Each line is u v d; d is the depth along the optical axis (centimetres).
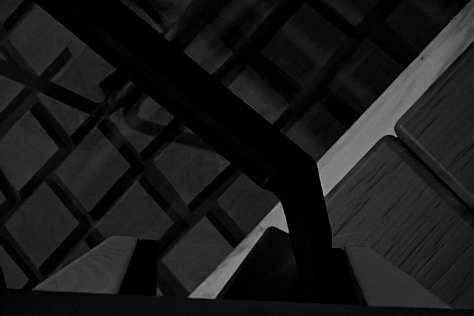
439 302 11.4
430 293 11.7
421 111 51.3
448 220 49.9
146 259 13.0
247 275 16.7
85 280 11.6
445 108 50.9
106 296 5.3
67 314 5.1
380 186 51.4
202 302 5.3
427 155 50.9
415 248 50.3
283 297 16.2
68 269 12.0
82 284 11.5
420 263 50.1
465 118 50.5
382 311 5.3
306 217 11.9
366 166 51.8
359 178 51.8
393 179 51.2
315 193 18.8
